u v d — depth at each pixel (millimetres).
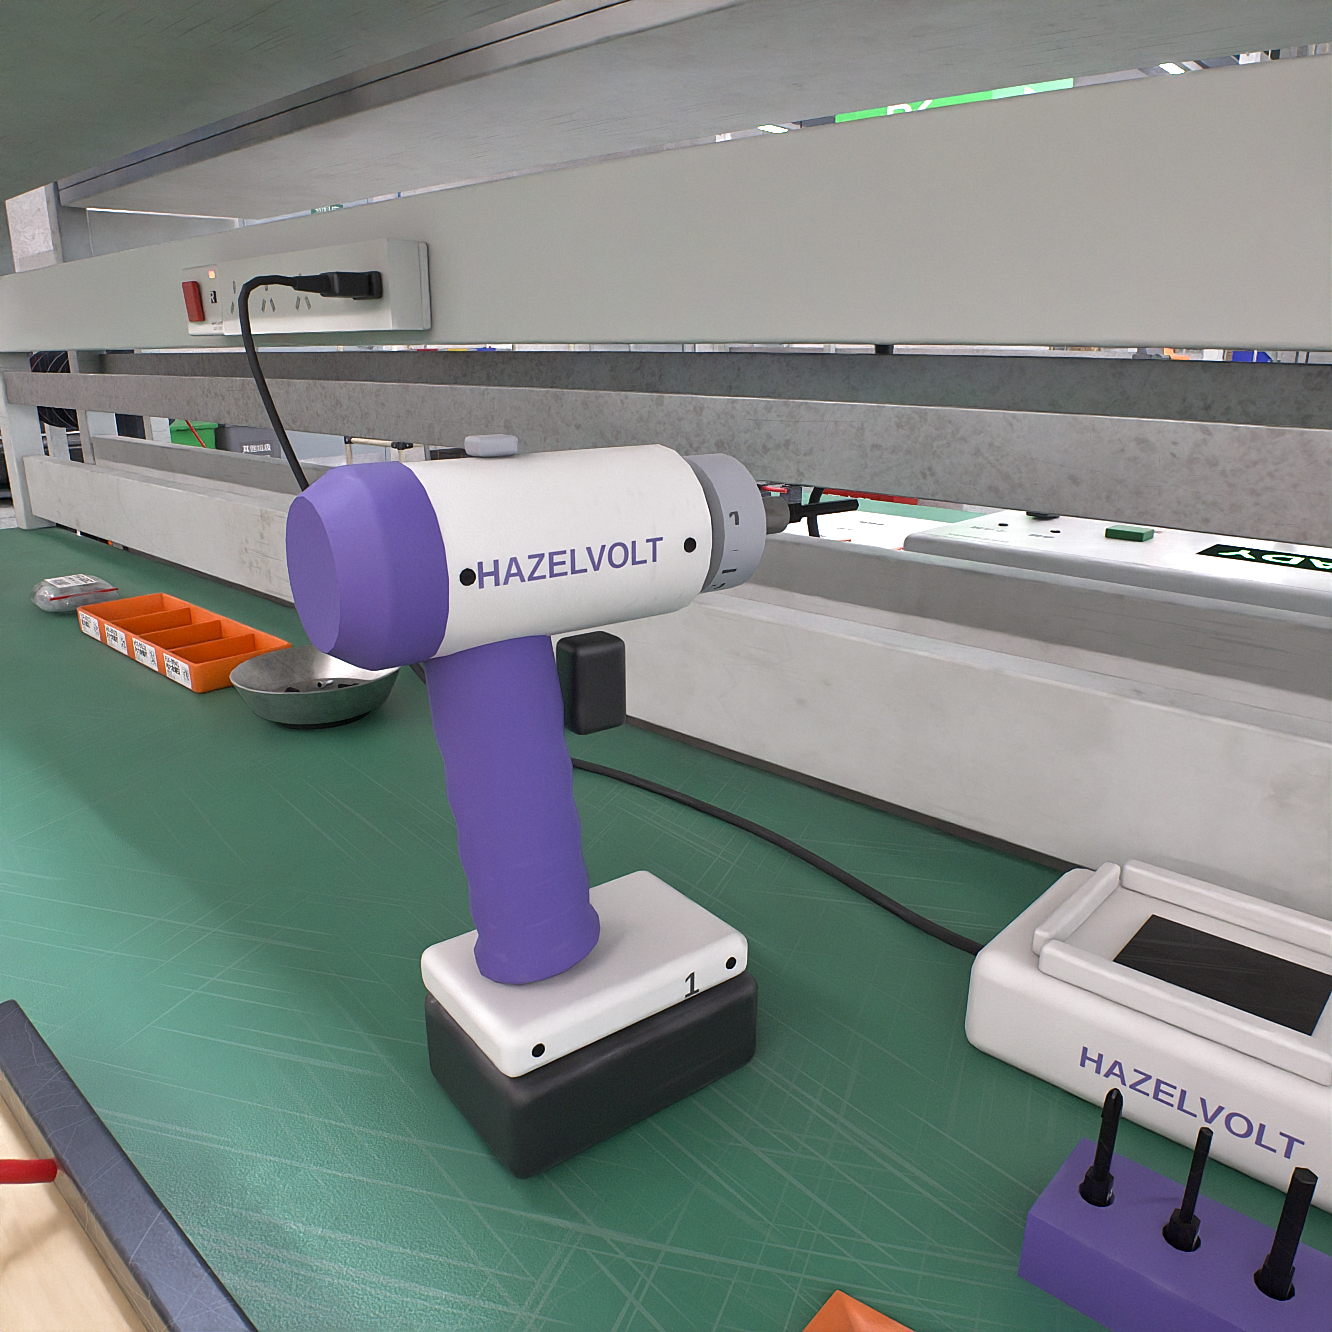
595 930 311
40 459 1289
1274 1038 280
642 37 620
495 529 245
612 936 327
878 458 451
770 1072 341
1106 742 415
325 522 229
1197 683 472
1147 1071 304
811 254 440
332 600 234
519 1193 291
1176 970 326
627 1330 249
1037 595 517
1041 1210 257
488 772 274
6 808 533
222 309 756
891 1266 267
